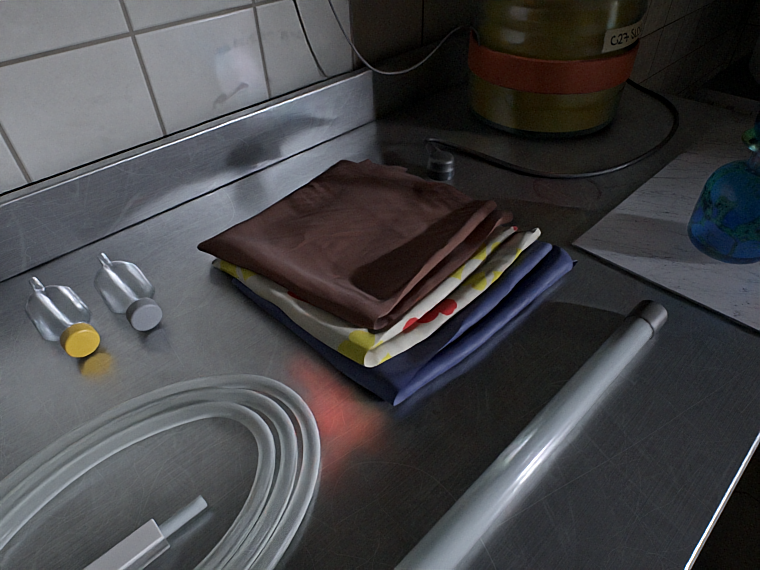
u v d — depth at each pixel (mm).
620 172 657
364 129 776
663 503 336
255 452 373
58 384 426
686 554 313
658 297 482
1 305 501
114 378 429
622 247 536
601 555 314
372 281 480
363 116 775
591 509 335
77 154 546
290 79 687
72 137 535
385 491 348
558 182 644
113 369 436
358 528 330
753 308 464
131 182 573
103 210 565
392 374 398
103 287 517
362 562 315
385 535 326
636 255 525
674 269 507
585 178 649
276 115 665
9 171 510
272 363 436
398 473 358
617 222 570
